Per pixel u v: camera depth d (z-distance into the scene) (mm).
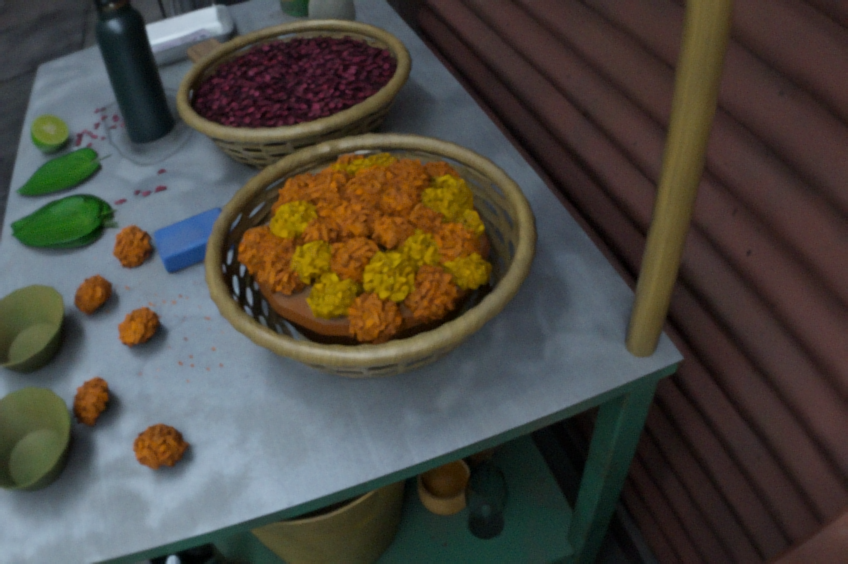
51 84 1132
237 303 583
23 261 785
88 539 523
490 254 746
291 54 948
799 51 491
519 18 996
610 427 719
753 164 607
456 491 1026
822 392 592
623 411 683
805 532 647
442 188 658
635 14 700
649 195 809
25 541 517
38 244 782
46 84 1135
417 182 642
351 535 819
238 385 639
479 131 914
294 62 941
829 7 442
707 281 726
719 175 652
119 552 516
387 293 567
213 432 602
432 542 986
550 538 978
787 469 657
